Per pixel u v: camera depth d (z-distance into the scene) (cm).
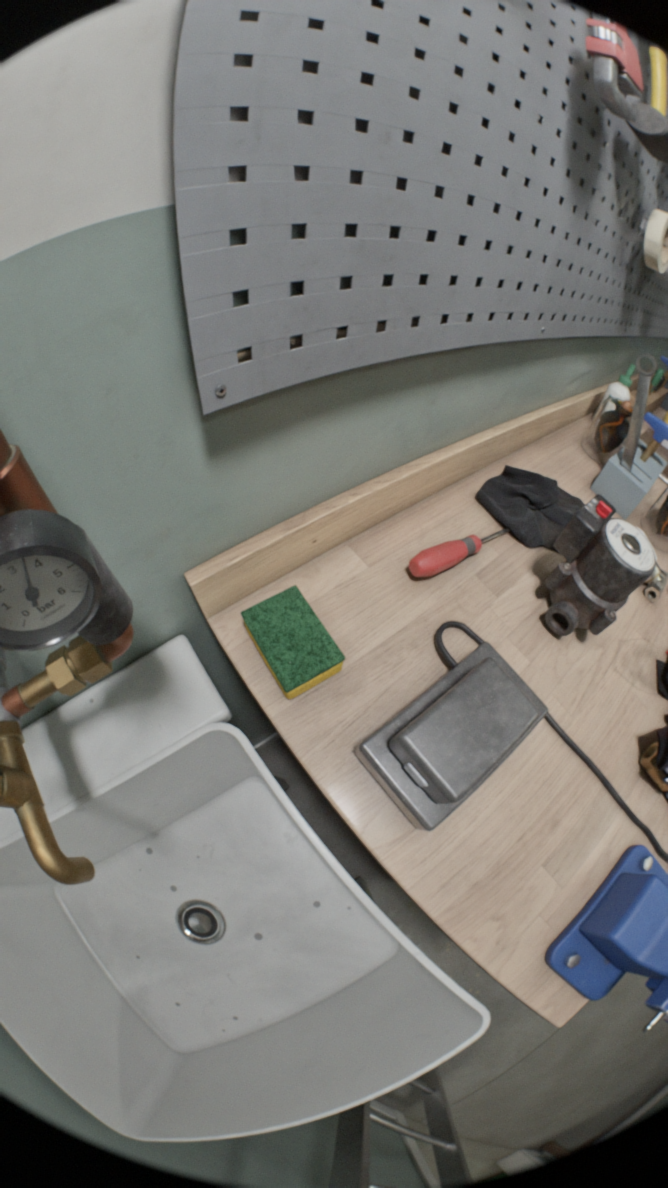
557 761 33.6
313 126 10.1
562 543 37.9
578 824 29.6
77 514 22.8
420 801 27.8
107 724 34.1
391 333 26.1
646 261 31.2
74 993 23.0
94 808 31.2
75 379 16.4
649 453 53.7
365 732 34.8
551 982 19.3
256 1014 34.0
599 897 23.7
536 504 52.2
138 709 35.6
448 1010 23.5
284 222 14.8
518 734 26.9
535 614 43.6
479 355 38.2
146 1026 27.1
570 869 26.9
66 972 26.1
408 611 42.6
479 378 41.8
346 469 39.7
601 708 37.0
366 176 14.2
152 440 23.1
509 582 46.0
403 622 41.8
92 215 9.9
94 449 20.5
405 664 39.0
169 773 37.0
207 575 35.0
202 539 33.5
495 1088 34.7
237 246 14.7
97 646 22.8
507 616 43.2
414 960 37.4
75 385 16.6
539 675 39.1
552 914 24.2
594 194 21.2
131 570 30.1
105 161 7.7
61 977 24.2
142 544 29.0
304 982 39.1
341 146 11.8
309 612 37.4
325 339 23.2
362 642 40.1
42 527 10.3
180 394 21.9
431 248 21.0
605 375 70.5
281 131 9.8
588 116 10.8
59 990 21.2
